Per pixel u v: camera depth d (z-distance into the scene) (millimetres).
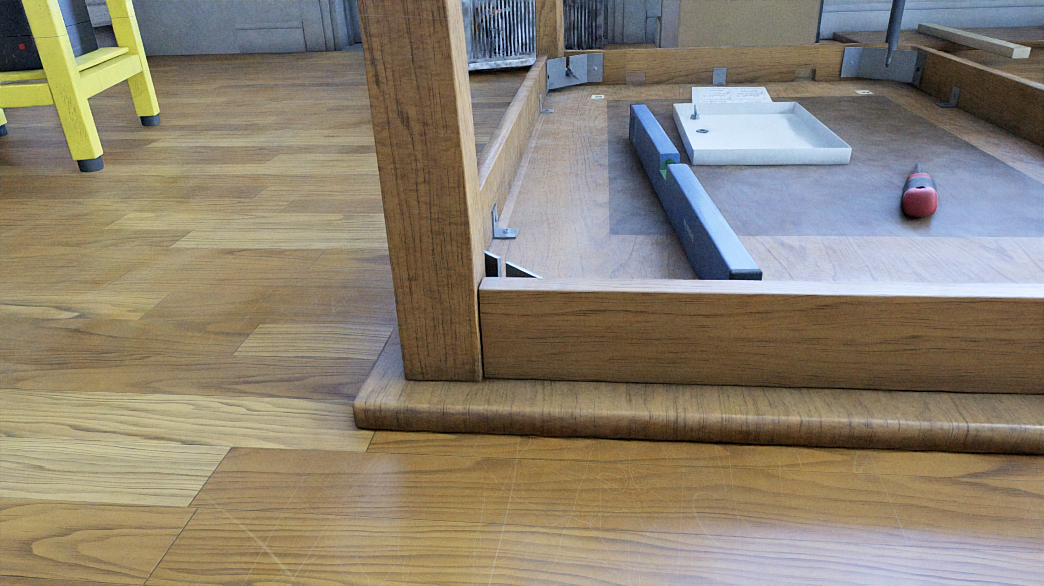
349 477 440
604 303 457
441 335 476
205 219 886
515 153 915
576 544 384
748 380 471
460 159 420
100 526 410
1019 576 354
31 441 486
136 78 1357
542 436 469
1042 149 944
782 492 414
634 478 429
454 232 442
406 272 458
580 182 892
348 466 449
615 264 661
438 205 435
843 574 359
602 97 1373
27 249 816
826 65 1423
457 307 465
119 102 1651
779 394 464
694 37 1558
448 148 418
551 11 1409
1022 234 688
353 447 466
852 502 404
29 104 1052
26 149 1262
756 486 419
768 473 429
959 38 1818
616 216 776
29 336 624
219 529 404
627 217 772
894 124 1096
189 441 479
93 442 482
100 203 962
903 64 1350
